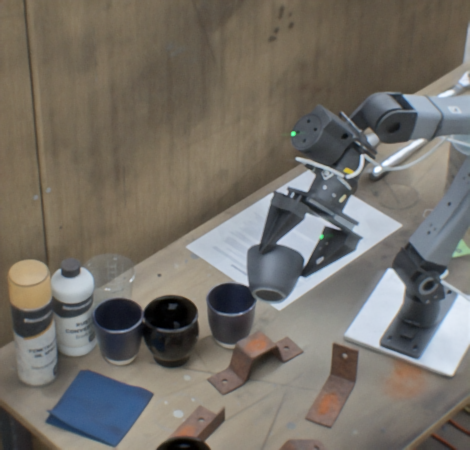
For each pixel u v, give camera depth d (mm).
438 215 2302
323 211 2113
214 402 2285
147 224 2569
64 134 2294
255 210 2675
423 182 2750
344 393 2298
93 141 2354
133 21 2290
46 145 2275
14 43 2120
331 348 2386
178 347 2292
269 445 2214
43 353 2264
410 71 2997
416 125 2110
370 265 2554
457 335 2397
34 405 2276
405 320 2394
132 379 2324
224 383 2313
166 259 2562
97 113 2329
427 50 3009
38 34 2147
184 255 2571
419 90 3062
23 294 2181
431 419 2261
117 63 2308
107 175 2422
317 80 2756
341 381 2320
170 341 2284
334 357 2306
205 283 2512
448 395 2303
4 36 2098
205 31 2436
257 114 2662
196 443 2091
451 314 2438
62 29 2180
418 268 2306
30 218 2328
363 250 2586
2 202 2261
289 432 2236
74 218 2410
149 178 2511
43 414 2260
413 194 2720
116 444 2208
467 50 4628
